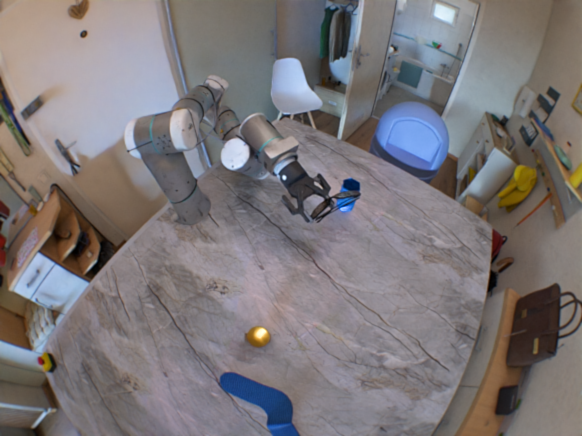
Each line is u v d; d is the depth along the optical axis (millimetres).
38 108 493
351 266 669
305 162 959
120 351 441
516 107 1176
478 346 503
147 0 687
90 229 1133
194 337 517
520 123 1162
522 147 1079
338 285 631
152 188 1564
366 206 816
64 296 783
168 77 1182
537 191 767
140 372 414
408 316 556
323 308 588
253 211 797
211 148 1900
